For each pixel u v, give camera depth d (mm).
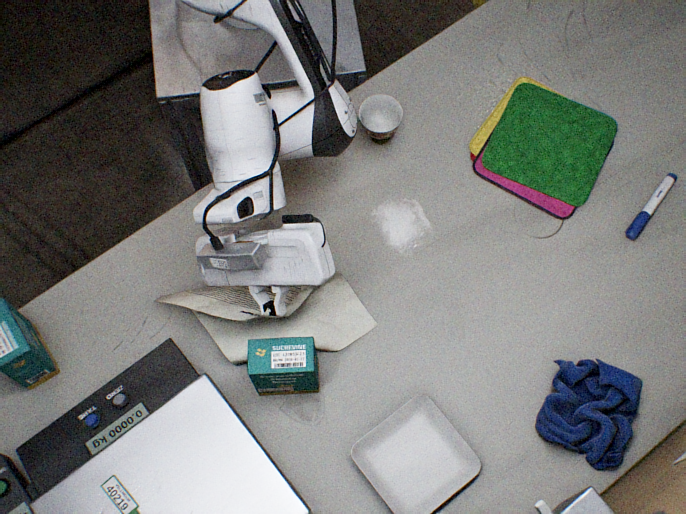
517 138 1403
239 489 1104
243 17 1045
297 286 1236
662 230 1360
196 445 1123
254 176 1070
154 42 1602
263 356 1146
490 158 1388
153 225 1345
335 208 1362
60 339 1275
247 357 1148
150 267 1319
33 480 1153
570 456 1227
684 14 1515
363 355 1275
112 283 1308
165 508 1093
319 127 1117
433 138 1413
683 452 924
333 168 1388
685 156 1410
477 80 1456
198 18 1624
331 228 1350
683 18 1512
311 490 1202
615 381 1209
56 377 1253
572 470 1220
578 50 1482
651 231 1359
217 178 1092
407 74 1457
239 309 1209
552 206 1366
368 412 1244
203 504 1096
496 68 1465
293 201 1365
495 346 1285
